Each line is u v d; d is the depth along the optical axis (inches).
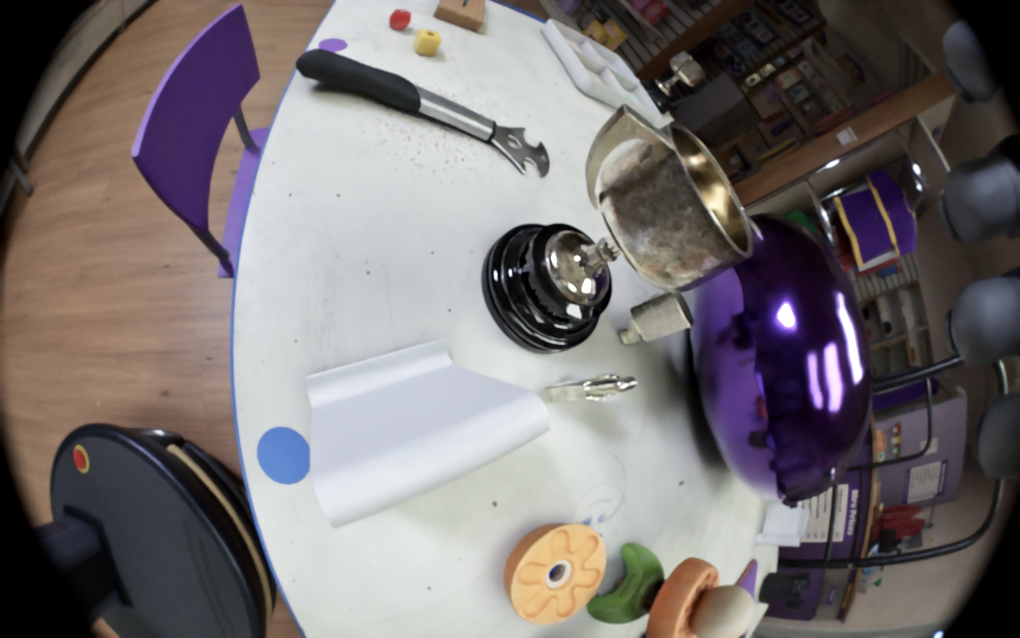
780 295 7.12
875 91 59.24
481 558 6.18
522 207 10.14
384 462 3.23
